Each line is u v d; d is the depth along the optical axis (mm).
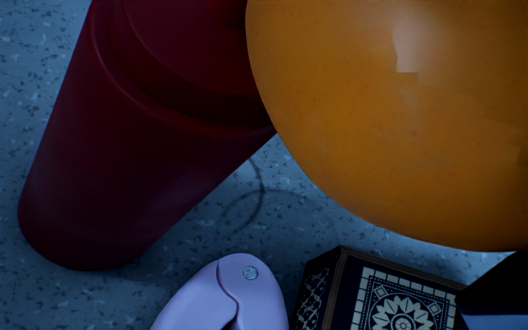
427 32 97
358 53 100
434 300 330
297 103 109
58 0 364
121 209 238
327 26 102
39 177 261
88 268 314
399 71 97
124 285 323
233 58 172
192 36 170
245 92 170
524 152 97
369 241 370
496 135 97
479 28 96
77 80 194
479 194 102
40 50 352
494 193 101
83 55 185
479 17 96
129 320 319
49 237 290
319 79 104
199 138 182
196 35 171
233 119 182
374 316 318
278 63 109
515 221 106
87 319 313
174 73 167
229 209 352
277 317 322
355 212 115
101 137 199
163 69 167
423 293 330
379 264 329
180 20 171
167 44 168
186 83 168
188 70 167
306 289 340
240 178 360
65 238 281
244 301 320
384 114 99
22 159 330
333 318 312
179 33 170
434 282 335
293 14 106
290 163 372
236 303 319
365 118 101
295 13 106
